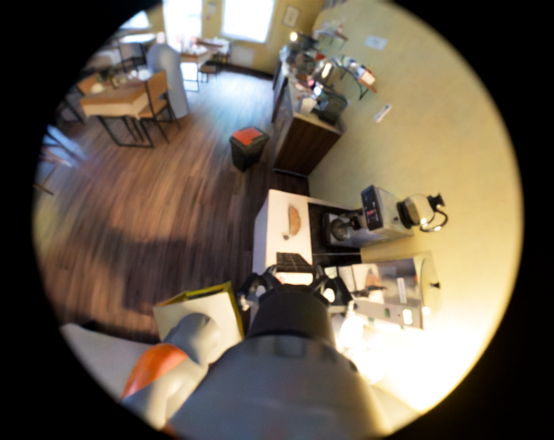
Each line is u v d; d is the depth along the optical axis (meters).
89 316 0.588
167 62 0.940
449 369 0.209
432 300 0.296
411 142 0.557
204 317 0.560
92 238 0.827
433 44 0.283
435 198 0.374
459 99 0.280
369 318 0.583
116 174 1.115
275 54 2.813
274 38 2.380
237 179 1.613
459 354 0.207
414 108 0.504
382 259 0.536
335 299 0.136
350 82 1.024
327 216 0.804
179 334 0.399
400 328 0.424
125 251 0.938
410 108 0.527
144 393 0.121
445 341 0.274
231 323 0.611
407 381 0.324
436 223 0.438
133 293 0.844
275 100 2.003
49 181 0.695
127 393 0.107
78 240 0.751
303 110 0.976
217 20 1.810
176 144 1.520
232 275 1.220
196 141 1.633
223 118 1.961
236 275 1.232
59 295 0.499
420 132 0.498
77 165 0.920
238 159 1.483
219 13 1.657
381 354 0.476
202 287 1.091
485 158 0.239
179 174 1.397
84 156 0.987
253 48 2.628
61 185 0.773
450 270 0.349
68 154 0.883
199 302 0.602
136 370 0.161
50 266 0.527
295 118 1.048
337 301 0.132
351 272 0.615
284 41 2.455
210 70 1.792
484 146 0.235
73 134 0.966
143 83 0.830
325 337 0.067
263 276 0.191
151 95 0.890
